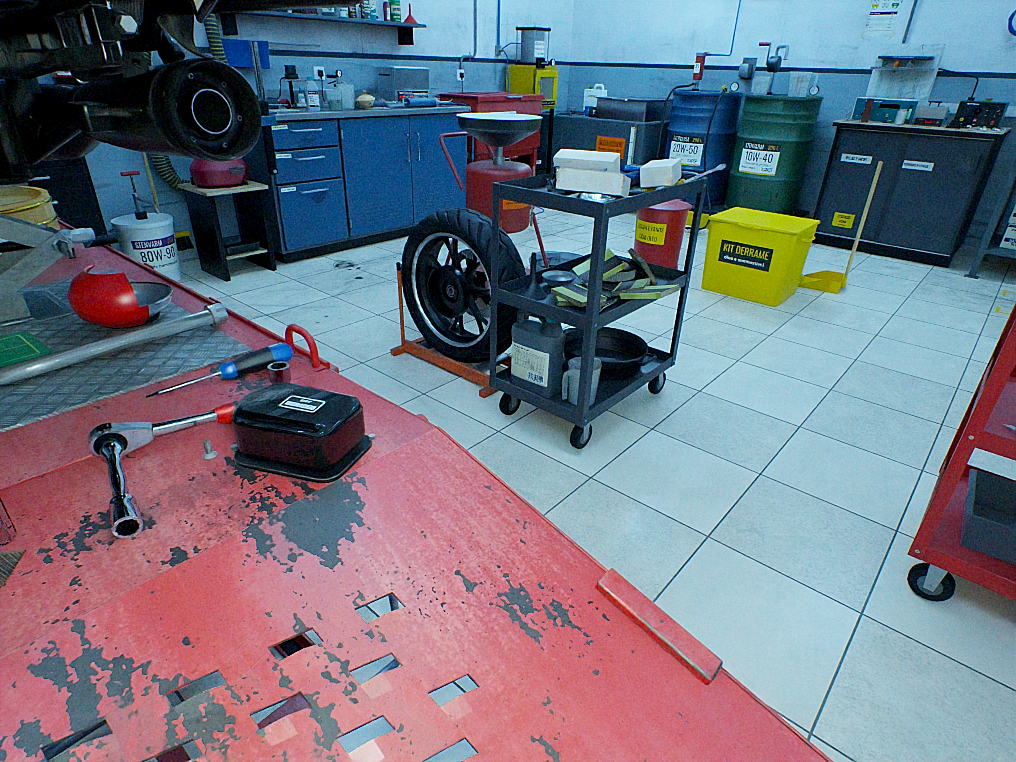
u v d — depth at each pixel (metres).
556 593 0.619
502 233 2.313
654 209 3.712
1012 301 3.632
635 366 2.263
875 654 1.387
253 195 3.584
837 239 4.631
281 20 3.887
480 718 0.507
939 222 4.138
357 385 0.869
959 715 1.260
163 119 0.723
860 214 4.452
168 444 0.724
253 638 0.517
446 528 0.653
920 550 1.472
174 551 0.568
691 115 4.908
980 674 1.349
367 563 0.598
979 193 4.131
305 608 0.548
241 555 0.575
